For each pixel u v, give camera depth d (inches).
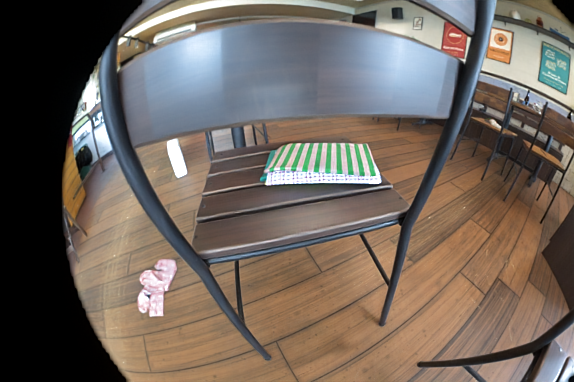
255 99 4.36
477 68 5.84
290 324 21.14
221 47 3.17
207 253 8.78
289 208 12.12
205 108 3.97
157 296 18.76
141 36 57.20
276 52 3.80
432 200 45.13
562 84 47.18
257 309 22.02
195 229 9.73
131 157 3.63
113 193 35.23
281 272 27.26
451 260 30.96
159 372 9.74
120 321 11.75
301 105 4.91
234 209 11.54
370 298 25.17
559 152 55.68
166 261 23.70
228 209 11.48
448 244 34.01
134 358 8.58
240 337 18.41
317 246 31.98
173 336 15.24
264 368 15.93
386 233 35.55
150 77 2.73
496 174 63.22
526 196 52.54
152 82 2.85
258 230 10.39
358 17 143.05
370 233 35.29
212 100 3.92
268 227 10.66
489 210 43.79
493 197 49.22
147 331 13.70
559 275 24.29
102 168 44.94
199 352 15.04
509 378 12.75
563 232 25.60
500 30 62.66
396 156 63.79
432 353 18.53
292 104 4.81
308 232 10.74
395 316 23.04
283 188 13.79
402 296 25.54
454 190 49.91
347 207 12.66
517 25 51.33
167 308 18.09
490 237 35.82
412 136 84.50
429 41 106.97
